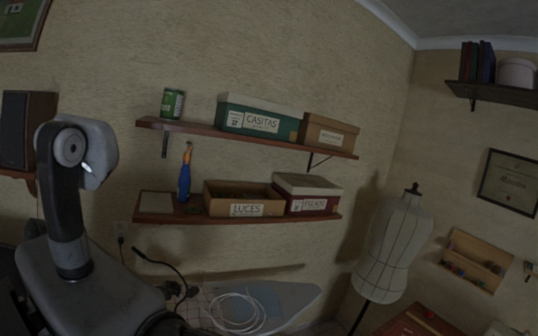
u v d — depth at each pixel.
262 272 1.204
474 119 1.058
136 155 0.709
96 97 0.562
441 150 1.242
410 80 1.452
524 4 0.482
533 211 0.718
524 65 0.631
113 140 0.210
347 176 1.350
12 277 0.242
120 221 0.715
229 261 1.064
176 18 0.637
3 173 0.251
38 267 0.140
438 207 1.226
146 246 0.806
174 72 0.705
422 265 1.254
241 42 0.805
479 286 0.870
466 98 1.090
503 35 0.795
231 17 0.747
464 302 0.956
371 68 1.219
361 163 1.389
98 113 0.582
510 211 0.842
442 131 1.241
